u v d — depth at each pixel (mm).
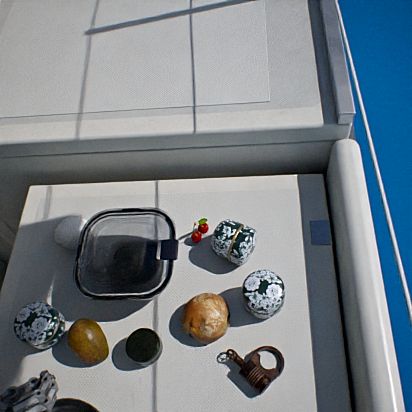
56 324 890
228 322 900
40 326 867
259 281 856
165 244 906
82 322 876
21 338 865
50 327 873
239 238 910
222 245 920
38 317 874
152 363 872
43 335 866
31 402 738
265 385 810
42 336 865
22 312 886
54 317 885
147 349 854
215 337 866
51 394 773
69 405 846
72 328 867
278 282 855
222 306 881
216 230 932
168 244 904
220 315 869
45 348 914
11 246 1584
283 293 849
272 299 839
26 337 862
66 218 1027
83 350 856
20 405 730
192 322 867
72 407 848
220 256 948
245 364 833
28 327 867
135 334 871
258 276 864
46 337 874
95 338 865
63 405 846
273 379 828
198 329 867
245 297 853
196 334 867
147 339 864
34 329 864
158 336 872
